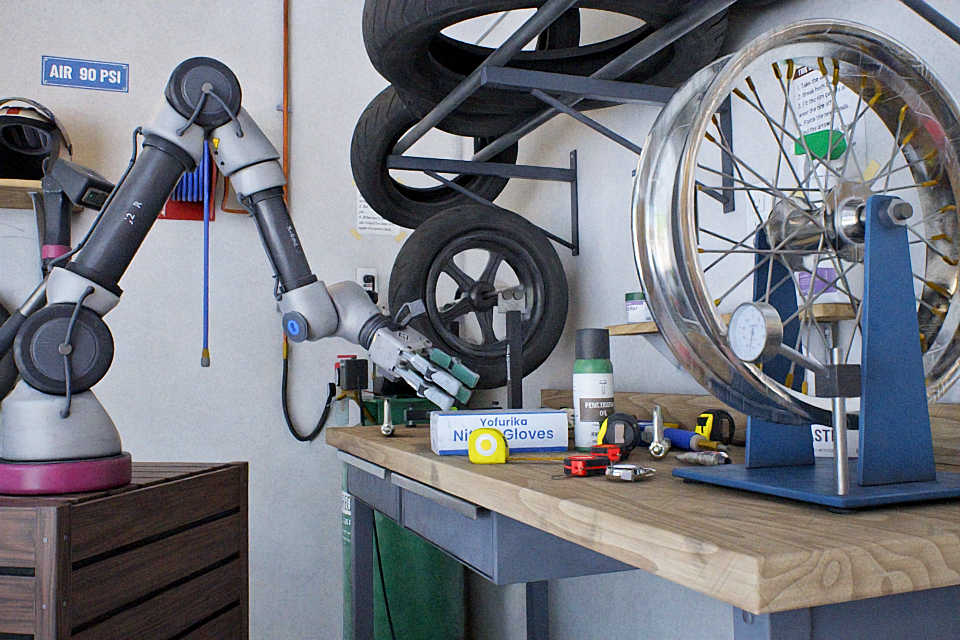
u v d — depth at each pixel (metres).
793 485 0.840
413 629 2.338
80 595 1.037
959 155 0.983
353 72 2.853
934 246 1.038
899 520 0.728
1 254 2.439
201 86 1.254
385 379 2.368
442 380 1.297
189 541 1.290
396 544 2.347
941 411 1.125
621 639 1.938
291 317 1.326
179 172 1.266
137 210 1.223
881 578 0.635
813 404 0.891
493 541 1.131
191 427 2.597
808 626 0.670
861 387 0.775
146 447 2.547
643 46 1.369
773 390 0.842
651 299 0.897
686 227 0.817
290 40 2.783
